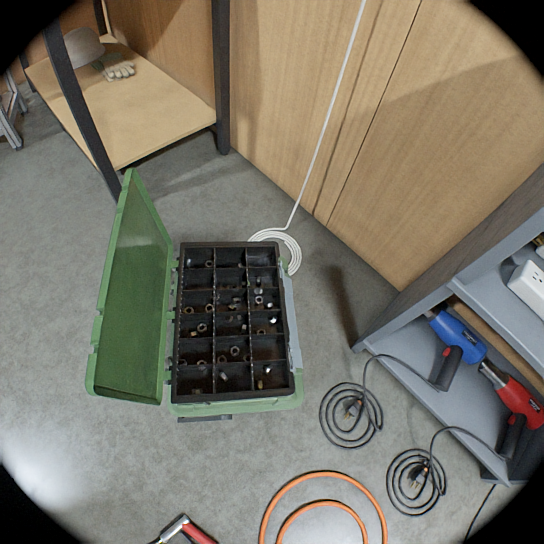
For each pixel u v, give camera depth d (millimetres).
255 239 1031
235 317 597
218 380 545
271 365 554
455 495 705
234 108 1081
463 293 438
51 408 711
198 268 652
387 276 1000
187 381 538
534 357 393
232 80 991
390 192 790
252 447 731
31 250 924
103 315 328
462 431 671
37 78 1165
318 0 596
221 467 700
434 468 737
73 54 1179
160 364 505
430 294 508
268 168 1151
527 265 430
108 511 616
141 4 1083
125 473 665
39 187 1054
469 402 720
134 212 440
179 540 607
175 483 670
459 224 685
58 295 863
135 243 438
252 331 597
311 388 818
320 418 776
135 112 1073
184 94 1156
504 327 412
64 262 917
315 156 829
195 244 623
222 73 913
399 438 773
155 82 1185
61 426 694
